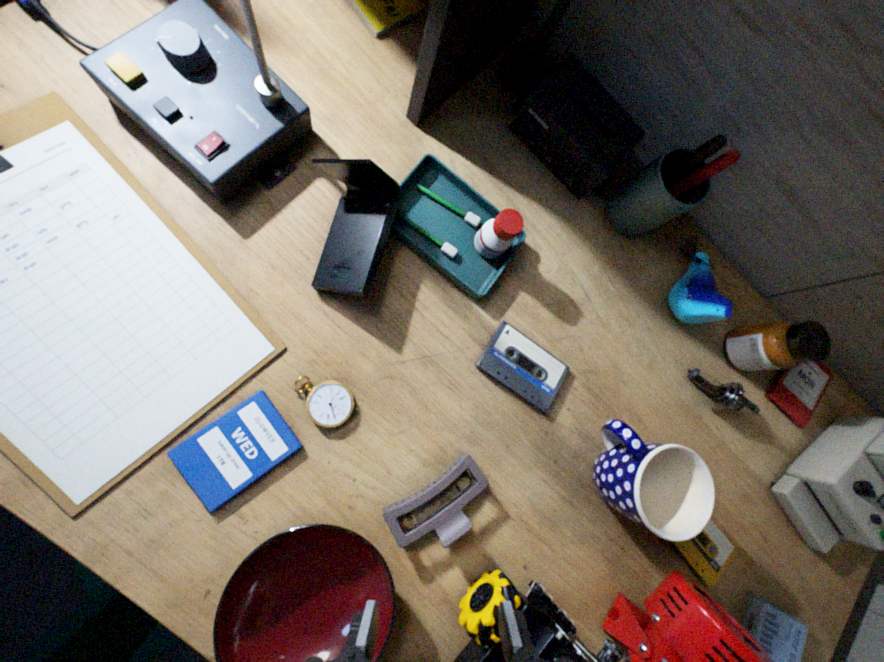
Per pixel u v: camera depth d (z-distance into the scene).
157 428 0.365
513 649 0.210
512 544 0.436
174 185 0.396
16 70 0.377
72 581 0.951
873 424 0.515
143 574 0.354
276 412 0.386
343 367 0.415
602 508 0.466
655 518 0.421
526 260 0.480
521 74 0.495
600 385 0.484
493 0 0.375
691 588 0.390
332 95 0.446
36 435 0.344
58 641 0.595
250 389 0.392
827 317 0.531
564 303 0.485
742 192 0.482
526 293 0.475
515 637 0.215
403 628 0.400
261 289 0.405
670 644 0.371
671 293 0.505
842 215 0.434
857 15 0.330
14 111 0.370
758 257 0.530
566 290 0.488
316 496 0.395
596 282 0.500
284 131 0.391
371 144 0.450
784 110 0.400
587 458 0.469
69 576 0.951
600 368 0.487
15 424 0.342
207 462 0.367
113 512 0.354
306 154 0.432
